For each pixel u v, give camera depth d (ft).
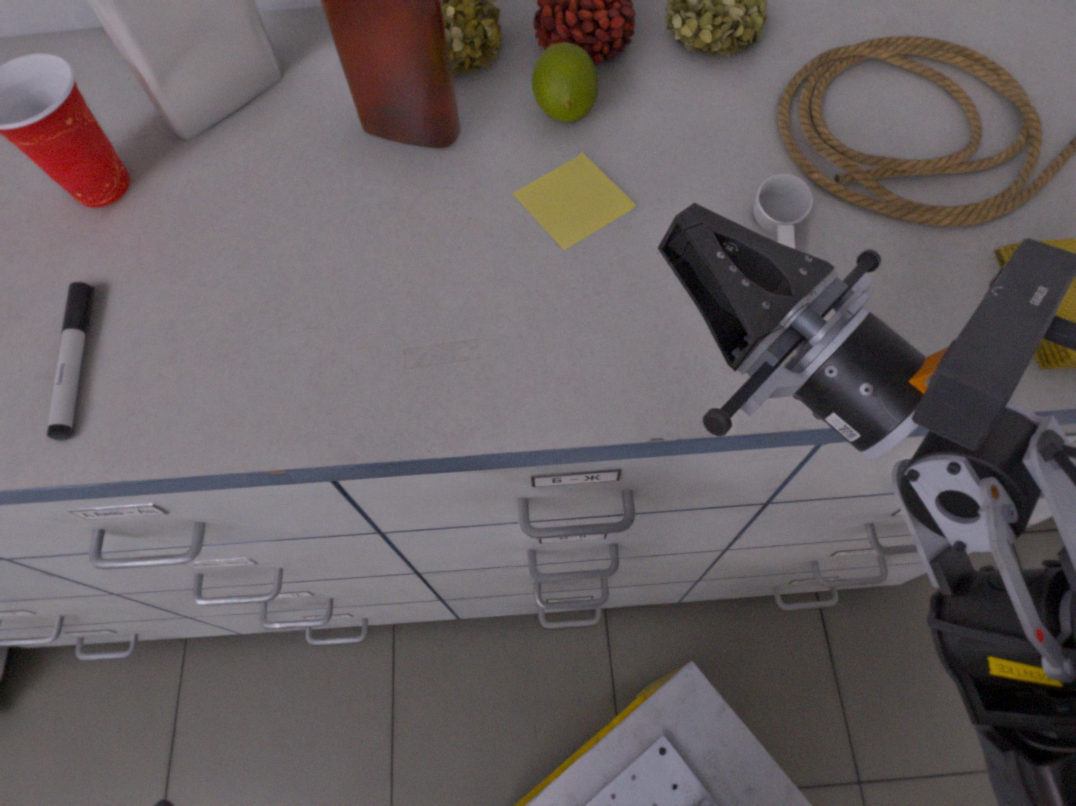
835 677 4.106
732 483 2.114
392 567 2.815
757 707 4.054
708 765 2.576
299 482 1.715
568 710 4.088
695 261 1.252
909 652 4.148
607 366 1.731
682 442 1.642
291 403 1.721
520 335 1.779
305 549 2.478
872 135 2.027
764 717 4.029
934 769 3.876
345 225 1.956
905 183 1.946
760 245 1.225
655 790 2.519
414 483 1.923
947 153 1.988
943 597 1.168
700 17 2.130
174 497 1.900
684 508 2.323
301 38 2.309
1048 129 2.015
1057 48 2.160
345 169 2.047
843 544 2.999
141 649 4.327
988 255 1.831
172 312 1.852
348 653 4.274
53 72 1.822
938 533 1.143
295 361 1.772
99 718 4.160
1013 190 1.884
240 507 2.013
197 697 4.194
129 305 1.868
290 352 1.784
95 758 4.065
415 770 3.981
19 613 3.173
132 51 1.834
